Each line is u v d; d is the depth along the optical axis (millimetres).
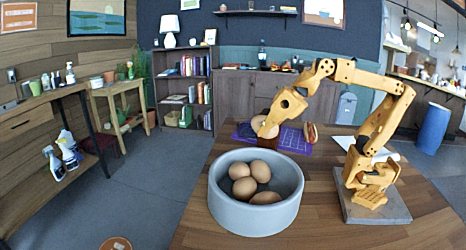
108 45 1680
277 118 260
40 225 669
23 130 552
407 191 272
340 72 210
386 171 244
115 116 1556
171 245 222
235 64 1935
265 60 1859
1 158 563
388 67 1859
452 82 1403
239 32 1895
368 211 239
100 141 1410
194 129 2178
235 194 275
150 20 2025
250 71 1657
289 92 244
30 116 599
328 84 1538
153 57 1911
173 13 1936
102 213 968
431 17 1965
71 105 1316
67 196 1021
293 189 296
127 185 1291
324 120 1696
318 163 427
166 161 1661
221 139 560
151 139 2084
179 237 238
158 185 1332
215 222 271
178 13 1926
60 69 1118
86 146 1367
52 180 859
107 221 915
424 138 1578
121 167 1510
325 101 1618
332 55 1742
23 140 792
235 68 1735
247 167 322
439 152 1494
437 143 1381
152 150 1842
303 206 297
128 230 889
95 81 1445
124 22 1816
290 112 247
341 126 662
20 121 529
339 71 210
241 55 2002
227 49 1999
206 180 376
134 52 2180
